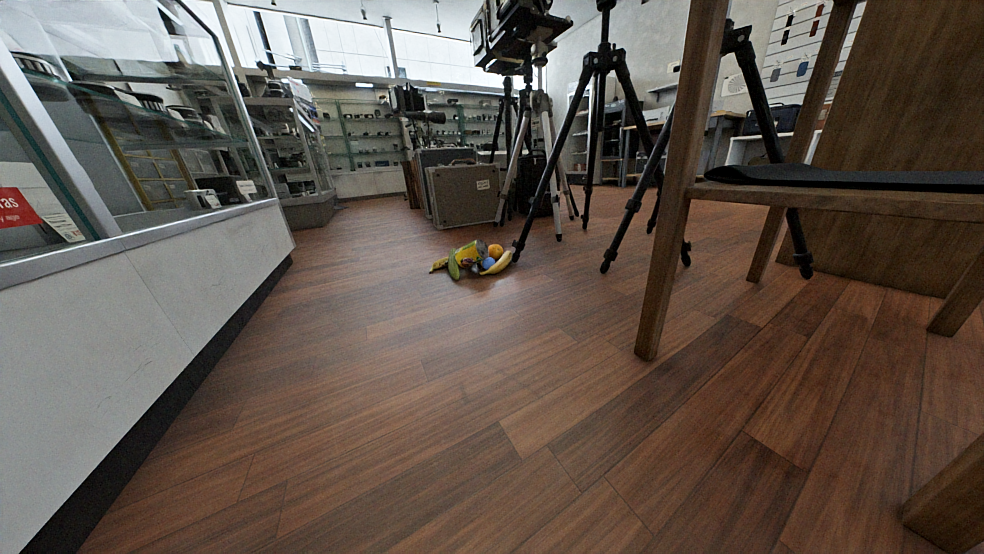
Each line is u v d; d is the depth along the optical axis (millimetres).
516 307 673
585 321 595
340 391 433
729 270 810
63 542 230
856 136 638
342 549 240
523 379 442
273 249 895
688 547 229
